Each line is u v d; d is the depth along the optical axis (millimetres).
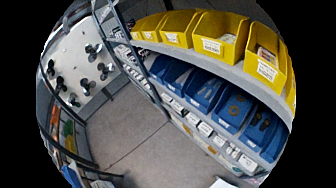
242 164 498
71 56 1188
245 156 524
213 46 243
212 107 552
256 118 364
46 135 410
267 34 184
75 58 1271
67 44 1000
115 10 450
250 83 189
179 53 349
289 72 82
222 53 231
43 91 704
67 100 1440
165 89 766
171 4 645
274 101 136
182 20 407
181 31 439
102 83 1893
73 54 1202
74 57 1246
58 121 1007
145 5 869
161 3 715
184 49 346
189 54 318
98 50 1416
